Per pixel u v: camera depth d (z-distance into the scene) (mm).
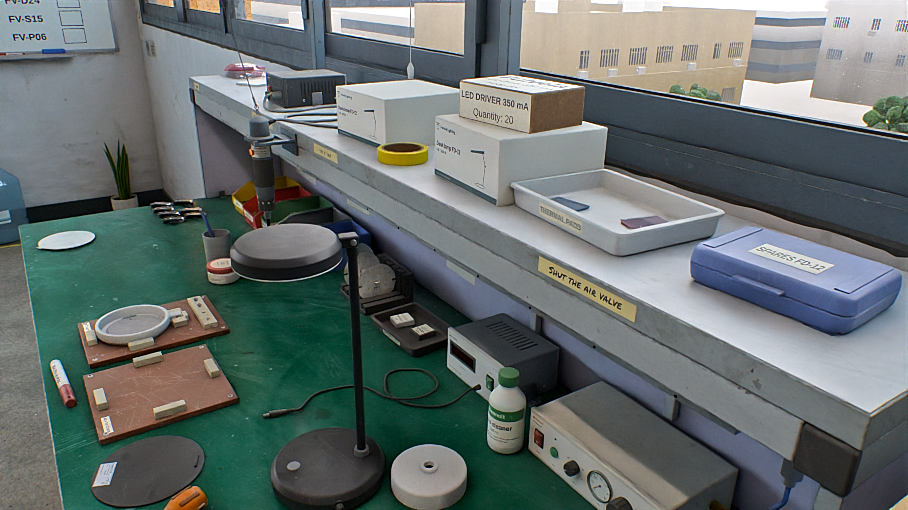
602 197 866
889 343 527
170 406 989
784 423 495
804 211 756
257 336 1230
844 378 479
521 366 1022
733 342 525
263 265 699
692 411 878
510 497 856
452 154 908
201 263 1540
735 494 846
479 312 1274
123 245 1635
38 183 3926
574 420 894
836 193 722
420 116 1106
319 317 1303
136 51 3985
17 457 2066
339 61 1716
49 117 3849
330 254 729
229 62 2525
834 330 533
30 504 1884
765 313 573
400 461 879
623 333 619
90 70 3886
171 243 1652
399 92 1124
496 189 824
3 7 3557
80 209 4085
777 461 784
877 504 521
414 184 918
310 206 1785
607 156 993
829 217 733
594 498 838
